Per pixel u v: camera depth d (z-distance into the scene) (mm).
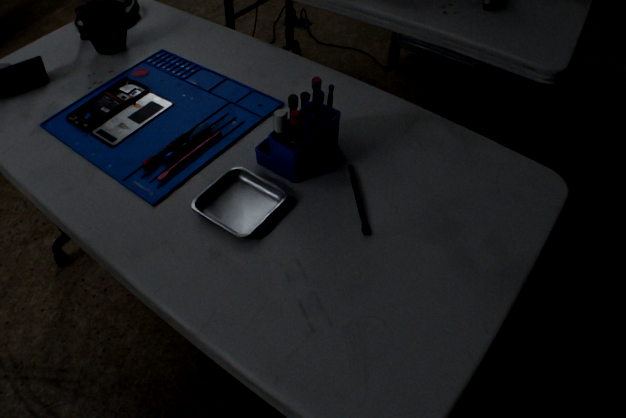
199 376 1238
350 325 652
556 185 831
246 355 621
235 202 793
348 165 845
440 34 1194
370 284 696
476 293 685
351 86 1012
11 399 1164
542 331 1325
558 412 1165
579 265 1477
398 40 2101
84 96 982
